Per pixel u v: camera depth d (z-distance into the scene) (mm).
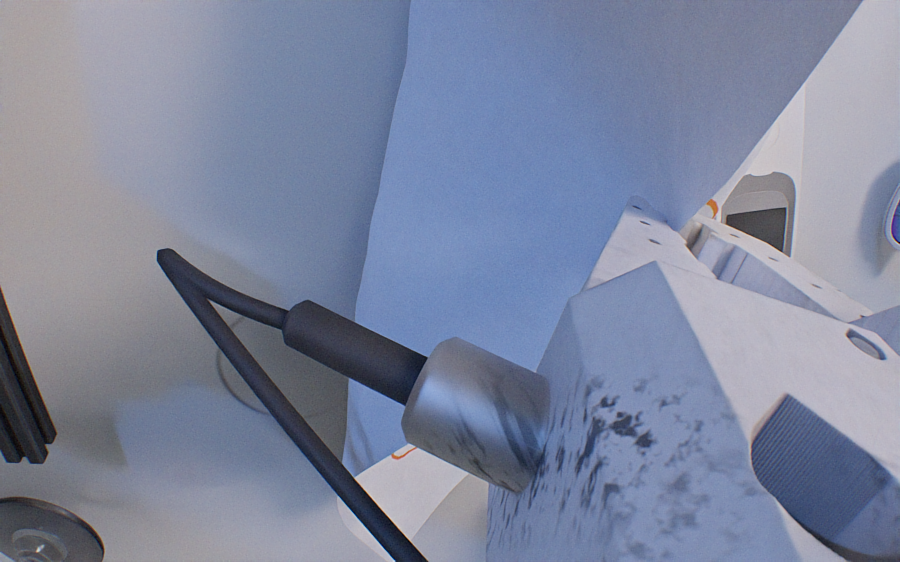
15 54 151
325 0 164
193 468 253
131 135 173
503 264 137
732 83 70
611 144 118
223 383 230
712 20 72
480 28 135
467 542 321
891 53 203
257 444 252
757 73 63
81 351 210
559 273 130
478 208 142
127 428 235
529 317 132
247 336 221
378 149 191
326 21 167
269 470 262
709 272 73
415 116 155
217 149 181
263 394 51
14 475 239
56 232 184
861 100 213
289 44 168
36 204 177
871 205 245
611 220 123
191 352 220
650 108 103
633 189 117
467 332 139
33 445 206
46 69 156
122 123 170
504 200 138
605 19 105
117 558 282
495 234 139
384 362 51
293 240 203
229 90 172
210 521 275
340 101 181
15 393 195
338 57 173
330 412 248
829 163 227
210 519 274
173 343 216
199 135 177
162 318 210
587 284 55
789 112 171
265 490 269
